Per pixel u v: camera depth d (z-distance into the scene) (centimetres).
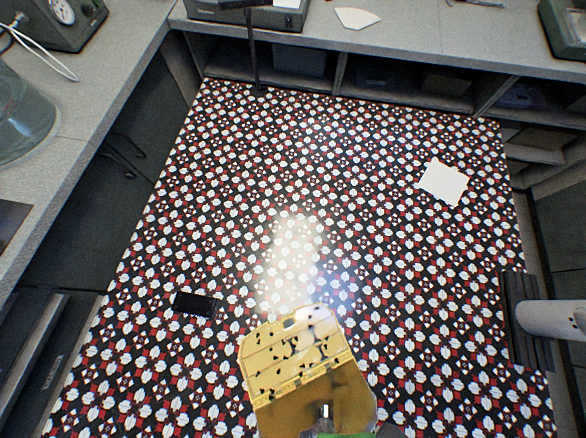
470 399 60.7
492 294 70.6
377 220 78.9
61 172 61.7
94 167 73.8
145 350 63.7
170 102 104.8
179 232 76.3
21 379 60.6
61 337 72.6
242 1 68.5
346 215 79.5
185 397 59.9
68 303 72.9
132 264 72.2
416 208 80.8
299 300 69.1
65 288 73.2
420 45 83.3
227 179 83.9
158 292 69.3
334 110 96.9
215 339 65.0
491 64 81.7
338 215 79.4
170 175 84.2
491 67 82.6
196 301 64.3
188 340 64.8
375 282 71.4
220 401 59.8
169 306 67.9
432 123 95.1
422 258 74.3
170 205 79.8
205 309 63.6
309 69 112.4
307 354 63.8
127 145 85.2
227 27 85.9
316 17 88.4
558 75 81.2
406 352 64.5
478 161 88.5
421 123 95.0
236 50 121.4
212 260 73.1
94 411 58.6
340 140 91.2
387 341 65.4
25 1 64.9
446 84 107.1
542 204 144.6
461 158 88.9
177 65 105.2
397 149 90.0
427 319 67.7
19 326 60.6
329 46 85.7
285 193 82.2
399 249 75.3
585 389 109.7
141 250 73.9
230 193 81.9
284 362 63.0
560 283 127.5
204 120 93.9
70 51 77.7
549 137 124.0
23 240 54.8
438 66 113.4
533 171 147.0
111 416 58.3
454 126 94.7
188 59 112.5
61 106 70.2
